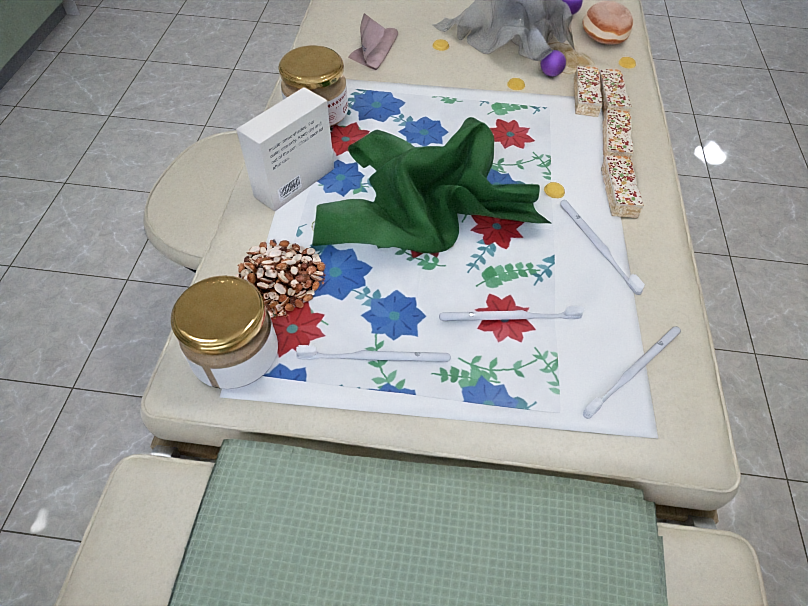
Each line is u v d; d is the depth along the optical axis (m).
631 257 0.826
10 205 1.799
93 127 2.019
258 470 0.615
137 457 0.651
